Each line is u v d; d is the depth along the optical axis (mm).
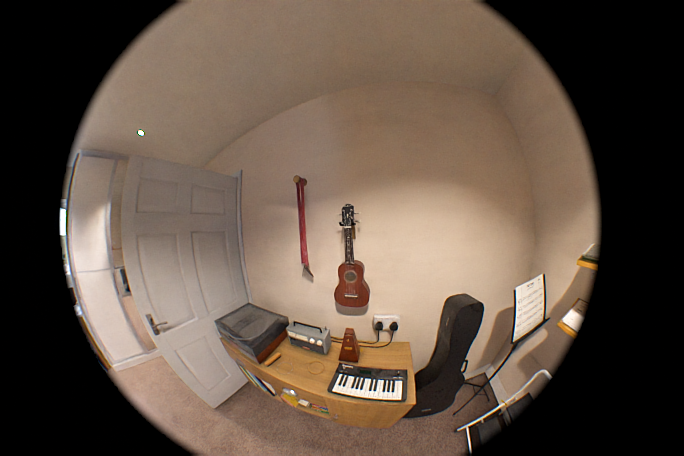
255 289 972
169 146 689
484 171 440
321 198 758
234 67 347
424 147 563
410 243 606
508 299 334
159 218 422
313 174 774
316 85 646
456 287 510
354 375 386
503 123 306
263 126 934
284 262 854
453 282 518
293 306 843
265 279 923
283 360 508
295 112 824
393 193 630
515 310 181
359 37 282
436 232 560
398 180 620
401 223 620
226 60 274
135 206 258
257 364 443
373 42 304
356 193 693
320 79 597
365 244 681
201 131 760
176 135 625
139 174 258
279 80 556
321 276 766
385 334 635
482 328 396
